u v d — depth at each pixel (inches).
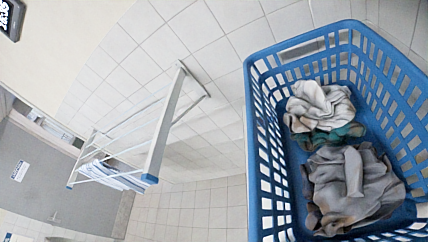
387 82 10.81
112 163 131.10
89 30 19.24
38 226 45.13
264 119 16.37
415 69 7.19
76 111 34.47
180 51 22.96
